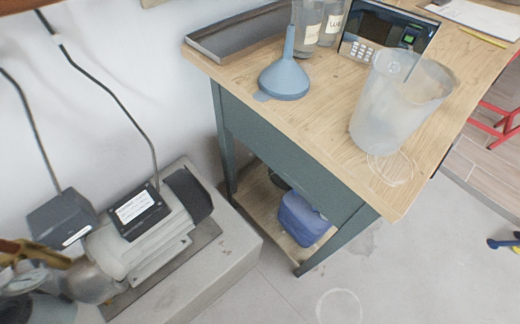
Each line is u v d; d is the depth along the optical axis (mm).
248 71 502
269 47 555
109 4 411
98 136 593
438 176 1321
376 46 480
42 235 355
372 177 367
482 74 532
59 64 419
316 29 465
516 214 1187
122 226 515
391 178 366
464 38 630
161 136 764
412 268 1046
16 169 482
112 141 637
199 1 535
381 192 353
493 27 661
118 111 591
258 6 665
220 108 625
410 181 363
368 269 1052
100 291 502
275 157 565
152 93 631
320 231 782
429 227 1153
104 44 456
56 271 481
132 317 606
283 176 589
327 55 543
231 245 725
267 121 500
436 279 1014
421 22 395
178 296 643
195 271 682
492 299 964
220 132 723
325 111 441
